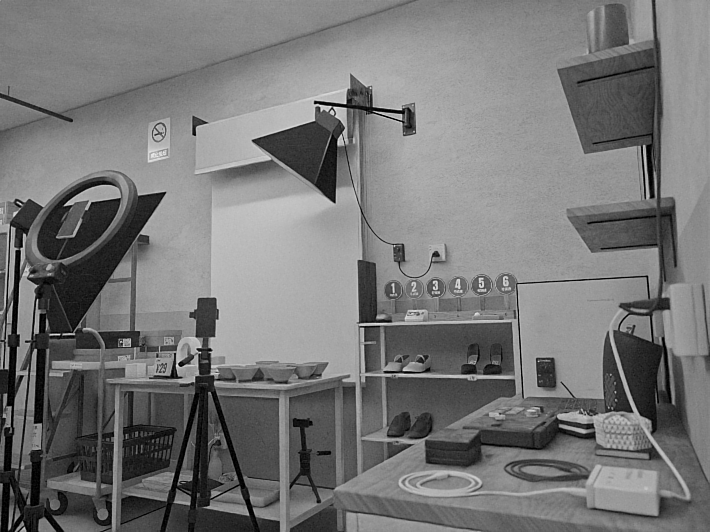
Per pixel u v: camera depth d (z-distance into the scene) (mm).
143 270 3847
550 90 2649
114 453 2689
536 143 2656
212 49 3506
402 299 2908
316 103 2787
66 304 2131
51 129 4506
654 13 734
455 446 890
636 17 1924
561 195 2580
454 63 2895
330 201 2929
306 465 2514
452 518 692
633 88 1171
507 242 2677
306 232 3132
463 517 686
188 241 3671
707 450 757
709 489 733
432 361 2798
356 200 2998
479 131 2796
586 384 1731
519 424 1054
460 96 2862
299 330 3091
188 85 3809
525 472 825
